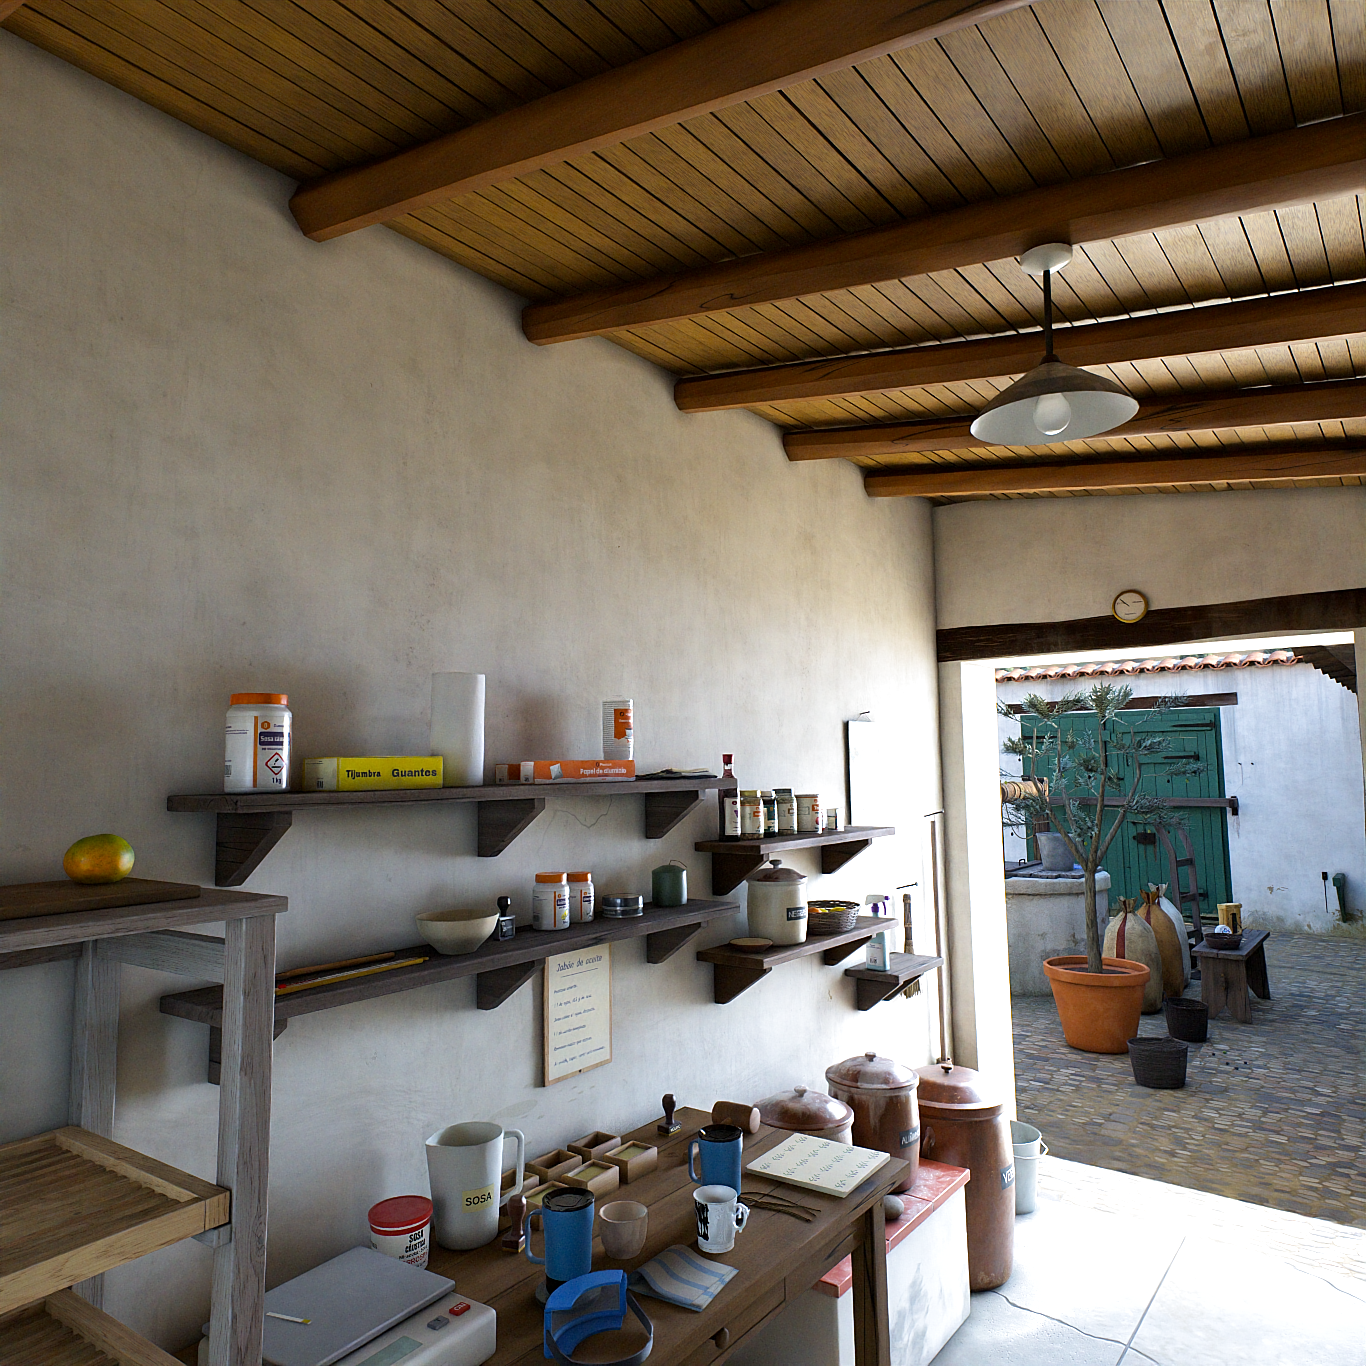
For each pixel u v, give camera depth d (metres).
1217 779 10.174
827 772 3.450
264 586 1.820
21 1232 1.183
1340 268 1.890
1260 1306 3.164
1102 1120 4.741
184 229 1.749
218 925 1.715
